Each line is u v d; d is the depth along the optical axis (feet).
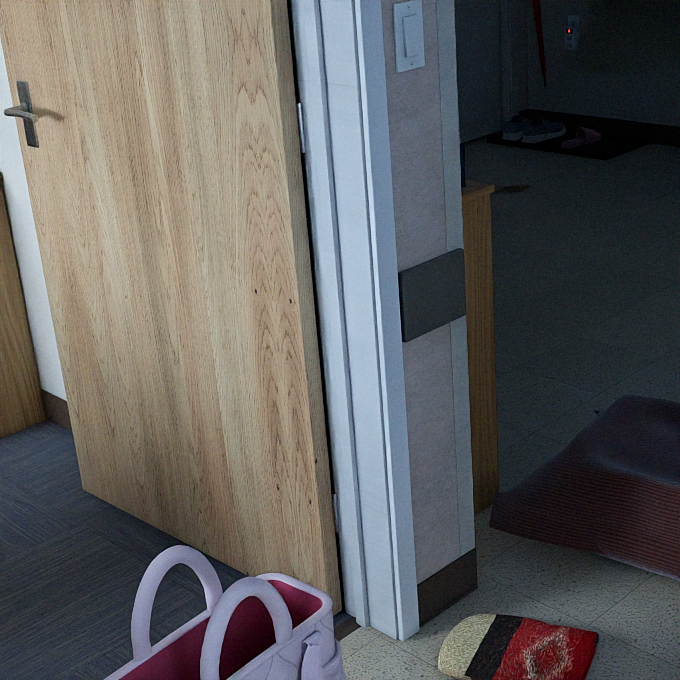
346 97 6.706
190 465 8.918
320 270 7.371
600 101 20.149
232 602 5.804
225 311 7.961
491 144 20.437
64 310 9.476
